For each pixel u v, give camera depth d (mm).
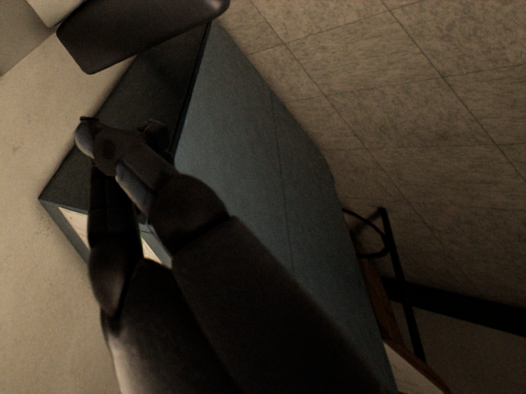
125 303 61
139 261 67
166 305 56
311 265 600
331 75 968
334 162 1103
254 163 671
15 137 751
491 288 964
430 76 809
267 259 54
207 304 51
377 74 885
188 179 71
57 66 981
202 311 51
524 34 669
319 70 984
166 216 66
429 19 756
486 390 860
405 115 889
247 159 658
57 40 1048
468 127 808
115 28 324
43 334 575
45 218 695
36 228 670
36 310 588
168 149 520
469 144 824
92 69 392
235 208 527
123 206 83
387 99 899
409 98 862
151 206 71
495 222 872
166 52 1069
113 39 335
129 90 967
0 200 650
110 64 365
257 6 1014
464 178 869
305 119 1096
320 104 1035
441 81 799
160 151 122
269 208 608
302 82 1039
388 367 590
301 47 986
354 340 559
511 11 665
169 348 51
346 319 580
